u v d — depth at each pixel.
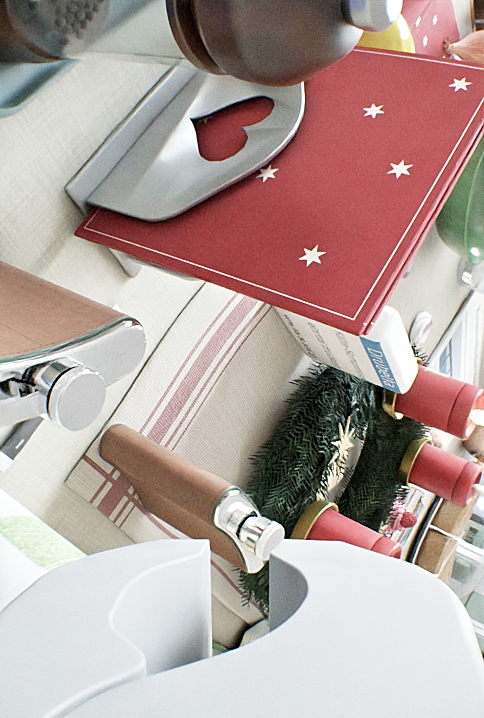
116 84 0.327
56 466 0.390
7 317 0.251
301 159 0.308
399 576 0.108
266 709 0.068
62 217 0.332
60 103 0.305
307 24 0.167
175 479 0.373
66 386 0.216
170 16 0.181
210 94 0.347
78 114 0.316
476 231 0.754
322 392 0.573
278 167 0.310
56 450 0.386
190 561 0.128
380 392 0.618
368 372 0.528
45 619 0.089
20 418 0.214
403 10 0.508
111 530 0.455
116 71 0.324
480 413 0.571
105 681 0.074
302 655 0.080
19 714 0.065
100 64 0.315
